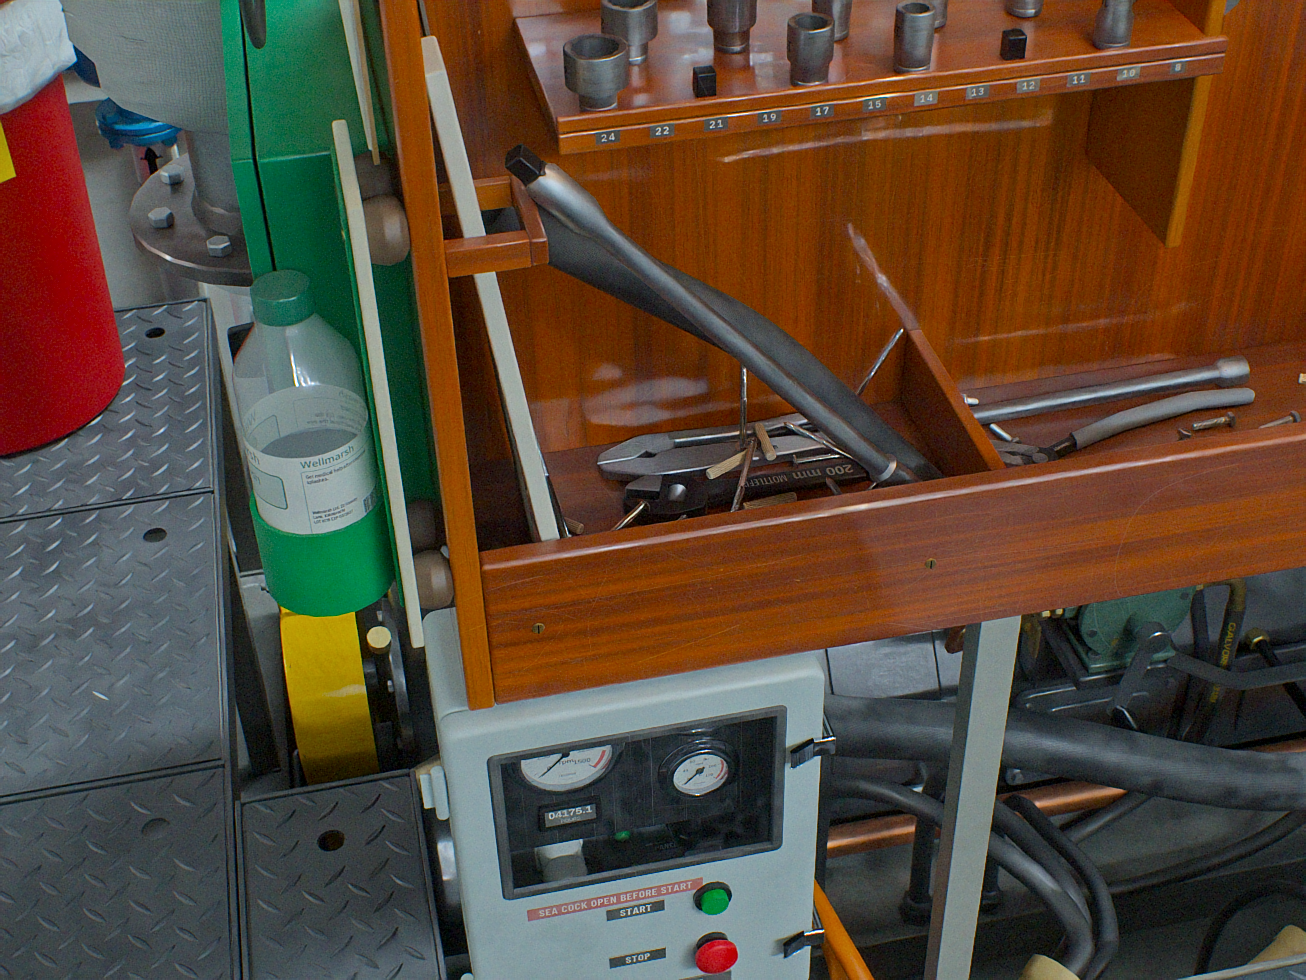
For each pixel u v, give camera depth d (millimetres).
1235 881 2009
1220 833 2042
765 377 1085
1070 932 1546
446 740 1148
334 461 1005
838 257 1284
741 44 1066
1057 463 1142
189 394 2155
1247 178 1319
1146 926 2044
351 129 1003
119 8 1223
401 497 1006
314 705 1802
